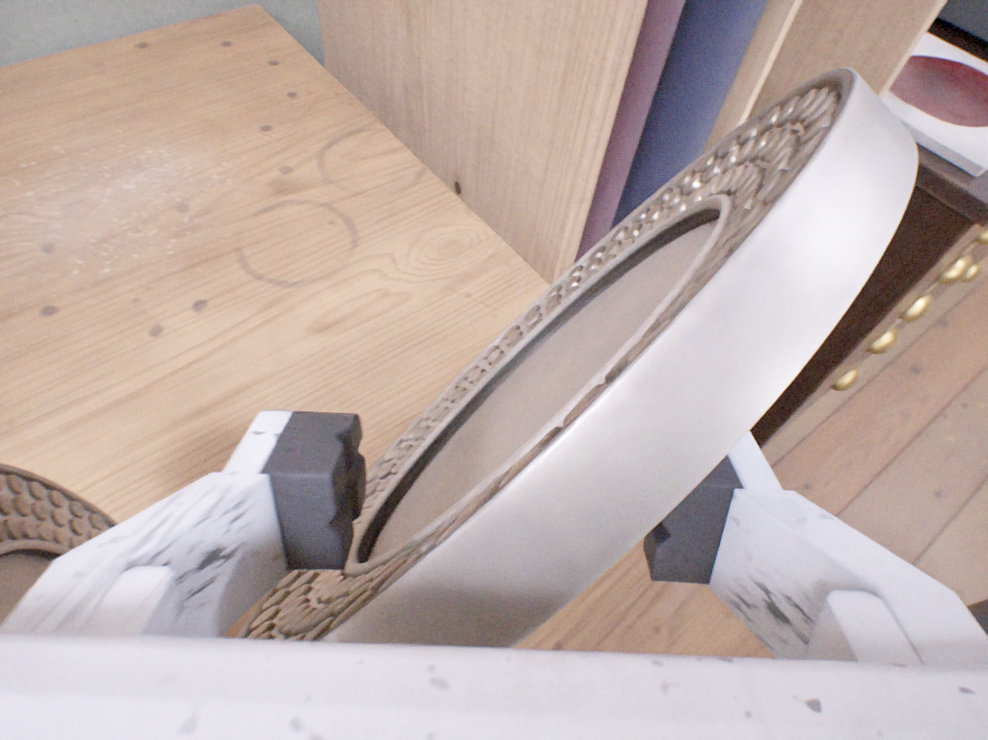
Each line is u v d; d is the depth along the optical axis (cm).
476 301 44.9
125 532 7.1
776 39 59.0
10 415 36.8
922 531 136.6
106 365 39.3
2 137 50.5
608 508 7.2
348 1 63.9
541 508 7.2
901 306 102.7
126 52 58.6
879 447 148.0
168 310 42.1
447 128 60.2
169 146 51.6
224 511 7.7
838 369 113.5
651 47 46.8
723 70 54.9
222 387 39.1
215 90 56.5
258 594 8.7
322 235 47.3
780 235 7.7
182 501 7.7
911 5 71.5
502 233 61.2
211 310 42.5
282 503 8.5
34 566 22.6
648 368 7.2
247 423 37.9
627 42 40.5
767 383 7.4
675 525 8.5
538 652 5.2
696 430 7.2
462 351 42.3
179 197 48.3
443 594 7.6
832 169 8.3
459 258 47.2
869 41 76.6
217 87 56.7
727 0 49.6
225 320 42.1
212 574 7.8
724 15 50.6
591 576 7.3
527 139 51.3
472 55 51.9
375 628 7.9
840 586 7.0
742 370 7.3
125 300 42.3
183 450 36.5
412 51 58.8
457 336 43.0
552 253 56.0
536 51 45.7
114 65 57.3
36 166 48.9
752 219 8.8
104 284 42.9
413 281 45.5
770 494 8.0
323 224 48.0
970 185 78.5
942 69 91.5
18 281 42.4
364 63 67.3
